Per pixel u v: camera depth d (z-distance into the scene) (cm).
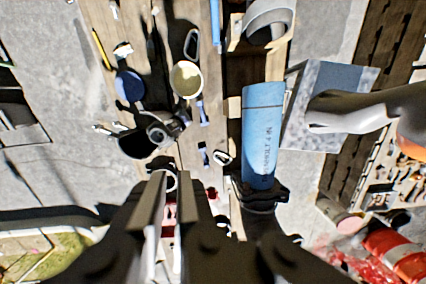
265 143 35.3
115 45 45.8
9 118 109.4
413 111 32.7
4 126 108.6
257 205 41.7
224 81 51.6
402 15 88.3
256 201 40.5
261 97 31.5
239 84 52.2
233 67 49.9
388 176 118.3
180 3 42.5
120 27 44.1
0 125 108.6
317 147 71.2
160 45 46.4
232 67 49.9
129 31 44.6
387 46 96.7
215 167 65.9
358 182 124.1
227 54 45.8
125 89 50.1
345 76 58.5
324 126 58.4
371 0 103.2
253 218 44.1
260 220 42.8
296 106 62.5
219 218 79.2
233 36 36.5
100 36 44.7
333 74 58.0
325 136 69.0
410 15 87.7
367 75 58.7
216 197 69.9
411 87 34.1
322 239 214.8
